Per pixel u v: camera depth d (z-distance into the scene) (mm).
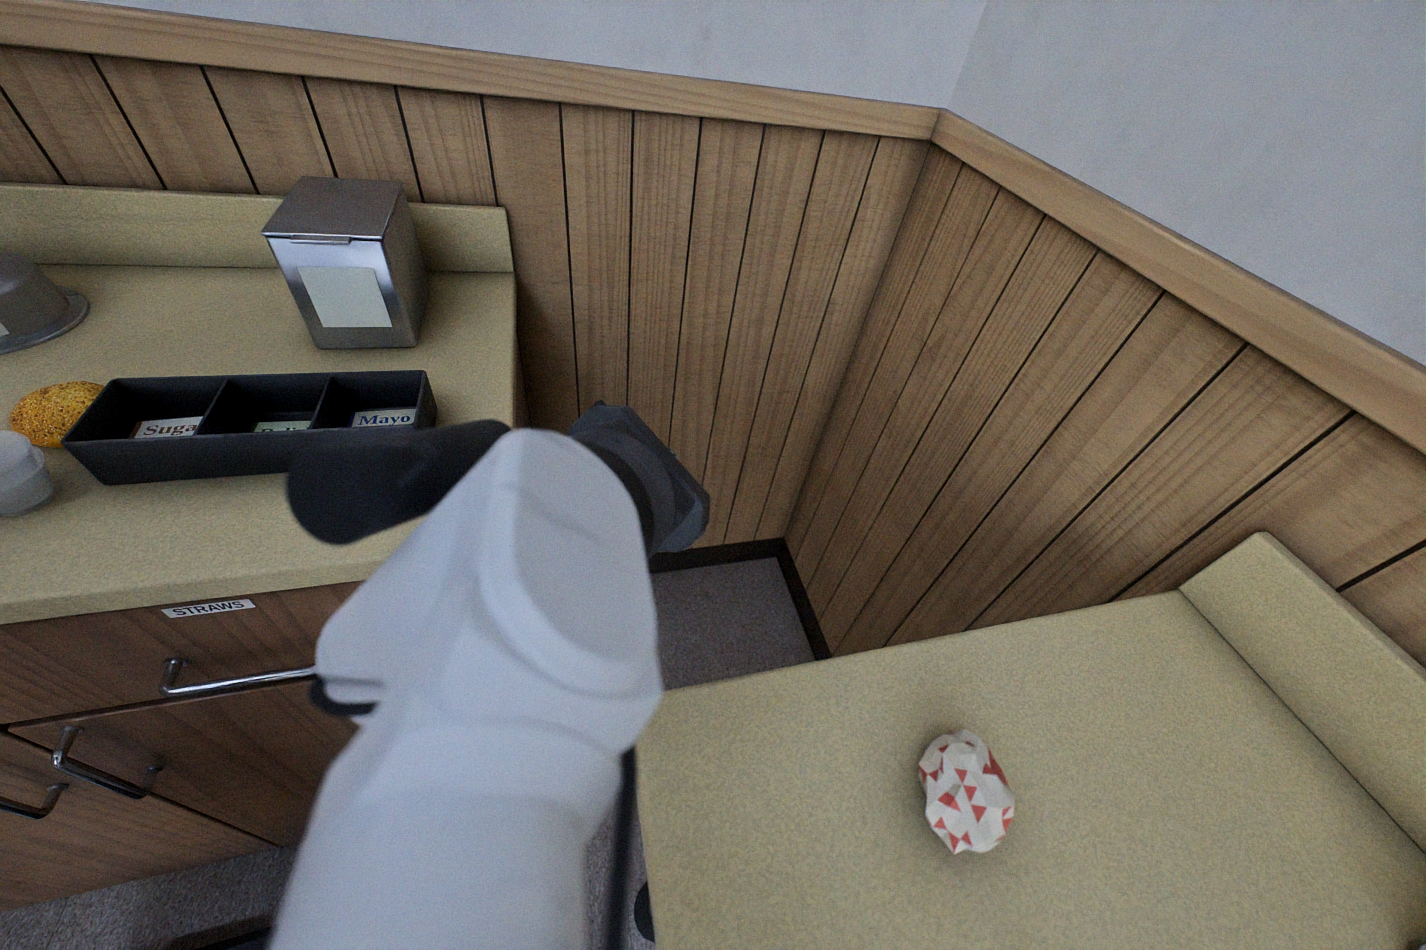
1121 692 431
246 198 645
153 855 798
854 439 1116
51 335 557
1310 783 401
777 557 1607
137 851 773
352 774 122
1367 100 391
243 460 463
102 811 658
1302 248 431
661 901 299
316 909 104
